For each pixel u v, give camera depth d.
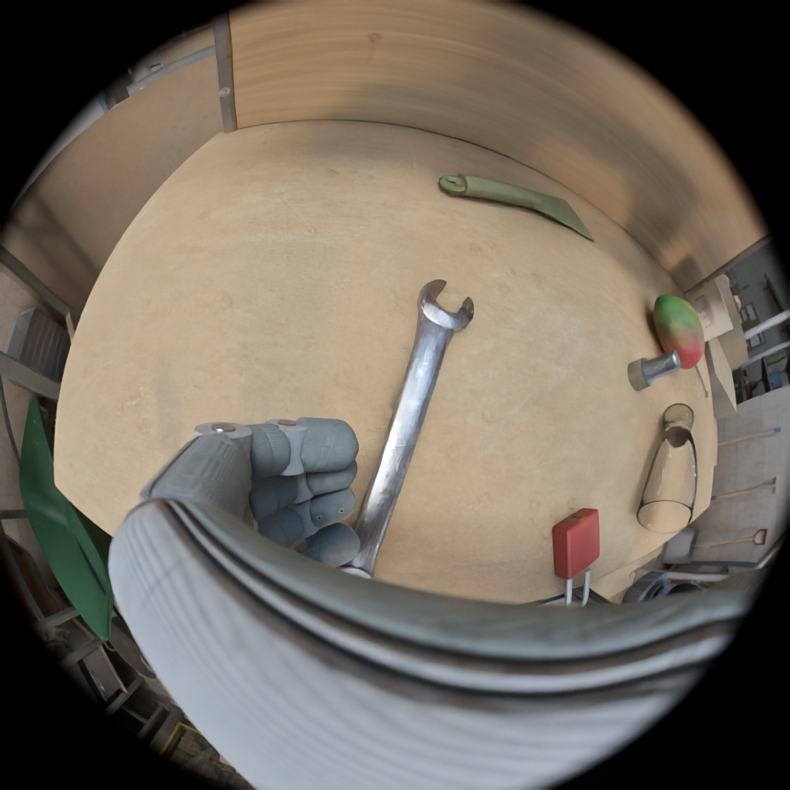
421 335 0.168
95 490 0.114
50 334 0.491
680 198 0.120
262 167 0.195
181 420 0.142
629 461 0.185
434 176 0.219
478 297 0.189
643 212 0.227
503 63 0.083
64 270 0.375
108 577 0.298
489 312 0.188
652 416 0.203
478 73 0.119
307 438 0.072
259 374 0.155
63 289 0.489
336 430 0.077
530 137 0.211
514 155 0.257
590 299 0.215
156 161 0.226
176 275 0.159
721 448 0.885
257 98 0.161
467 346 0.179
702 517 0.929
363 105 0.209
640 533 0.174
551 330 0.195
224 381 0.151
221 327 0.157
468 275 0.192
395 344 0.171
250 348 0.157
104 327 0.140
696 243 0.174
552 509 0.164
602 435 0.184
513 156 0.259
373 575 0.134
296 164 0.201
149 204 0.170
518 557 0.154
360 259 0.181
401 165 0.217
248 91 0.139
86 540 0.450
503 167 0.253
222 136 0.211
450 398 0.169
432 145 0.240
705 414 0.253
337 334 0.167
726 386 0.335
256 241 0.174
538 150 0.230
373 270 0.181
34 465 0.294
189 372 0.148
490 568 0.150
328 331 0.167
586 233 0.240
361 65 0.128
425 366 0.163
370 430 0.158
